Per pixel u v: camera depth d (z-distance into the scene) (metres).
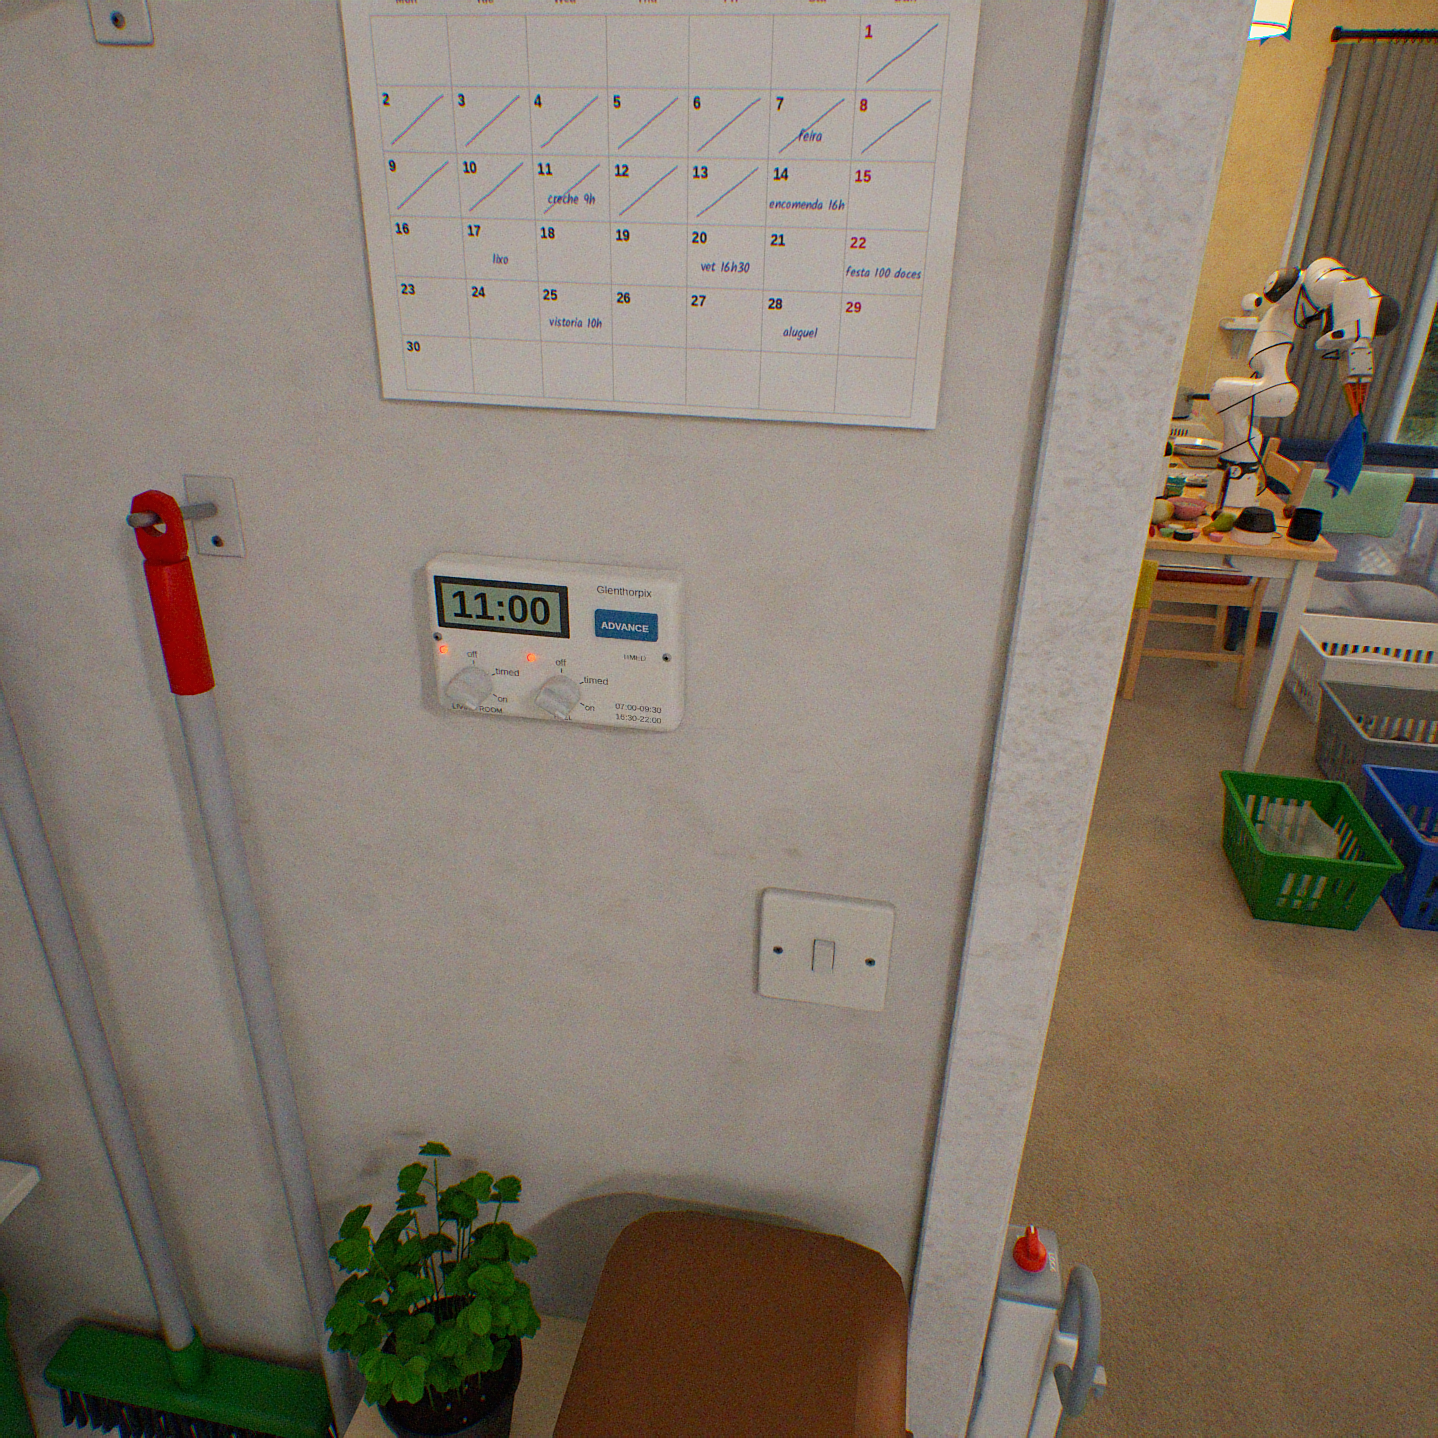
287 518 0.643
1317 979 2.515
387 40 0.515
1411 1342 1.721
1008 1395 0.898
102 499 0.660
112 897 0.807
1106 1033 2.339
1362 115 4.065
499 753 0.688
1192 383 4.636
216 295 0.591
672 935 0.726
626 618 0.598
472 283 0.556
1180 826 3.111
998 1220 0.767
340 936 0.782
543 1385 0.841
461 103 0.521
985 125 0.491
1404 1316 1.760
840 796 0.657
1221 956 2.583
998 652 0.599
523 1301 0.712
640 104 0.507
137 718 0.729
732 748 0.656
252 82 0.540
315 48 0.528
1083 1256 1.847
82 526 0.671
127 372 0.621
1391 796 2.754
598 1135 0.823
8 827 0.721
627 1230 0.748
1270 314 3.345
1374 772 2.898
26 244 0.598
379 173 0.541
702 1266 0.718
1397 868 2.547
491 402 0.581
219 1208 0.950
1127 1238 1.881
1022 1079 0.708
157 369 0.616
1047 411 0.528
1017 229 0.507
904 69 0.482
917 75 0.482
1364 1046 2.319
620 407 0.569
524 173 0.529
